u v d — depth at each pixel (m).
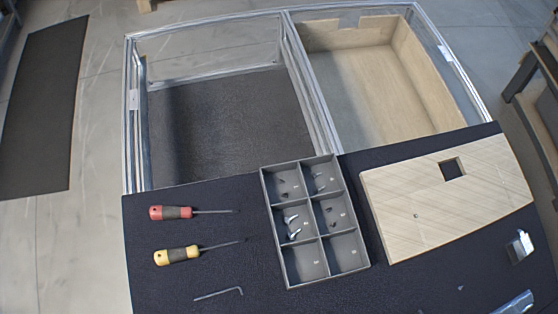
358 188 0.844
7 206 1.679
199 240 0.783
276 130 1.315
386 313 0.689
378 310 0.694
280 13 1.220
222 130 1.316
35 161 1.827
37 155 1.848
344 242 0.774
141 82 1.206
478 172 0.838
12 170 1.794
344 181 0.805
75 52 2.266
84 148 1.877
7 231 1.603
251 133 1.309
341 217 0.803
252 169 1.237
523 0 2.778
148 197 0.834
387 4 1.250
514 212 0.792
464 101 2.042
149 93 1.407
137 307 0.699
